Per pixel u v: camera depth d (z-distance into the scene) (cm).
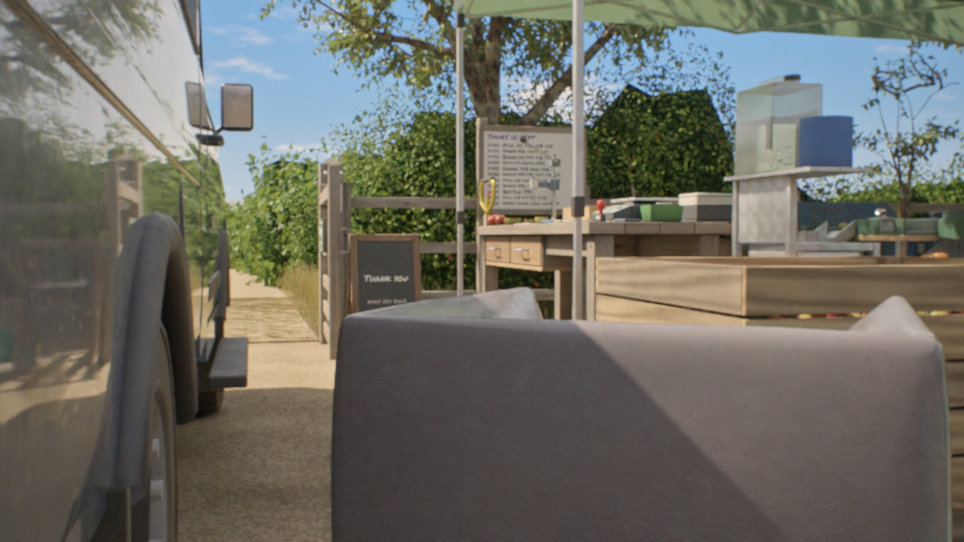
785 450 94.5
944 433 90.2
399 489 111.7
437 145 806.6
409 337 111.5
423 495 110.4
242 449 356.2
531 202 732.7
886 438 91.2
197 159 238.0
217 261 360.1
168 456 154.1
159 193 137.3
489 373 107.3
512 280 813.8
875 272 232.3
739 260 331.7
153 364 100.4
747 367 96.3
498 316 143.5
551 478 104.1
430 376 110.1
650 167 825.0
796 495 94.1
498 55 801.3
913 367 90.7
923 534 90.2
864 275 231.6
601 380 102.2
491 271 511.1
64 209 63.7
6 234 48.3
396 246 591.8
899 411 90.9
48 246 58.3
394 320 113.0
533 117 826.4
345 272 715.8
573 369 103.4
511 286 814.0
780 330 96.4
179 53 169.5
